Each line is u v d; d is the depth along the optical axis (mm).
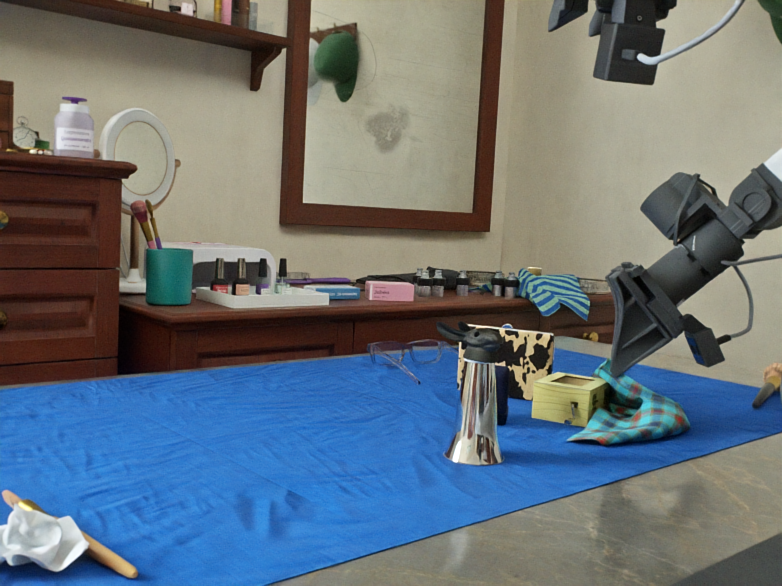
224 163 1920
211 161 1898
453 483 723
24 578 500
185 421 881
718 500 719
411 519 632
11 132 1410
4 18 1580
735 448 896
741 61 1997
